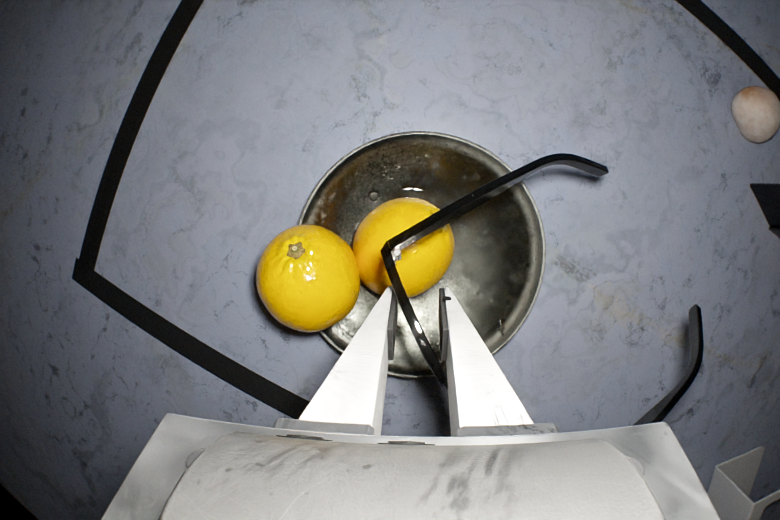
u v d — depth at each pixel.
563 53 0.261
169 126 0.279
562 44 0.260
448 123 0.275
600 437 0.064
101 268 0.303
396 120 0.276
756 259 0.283
